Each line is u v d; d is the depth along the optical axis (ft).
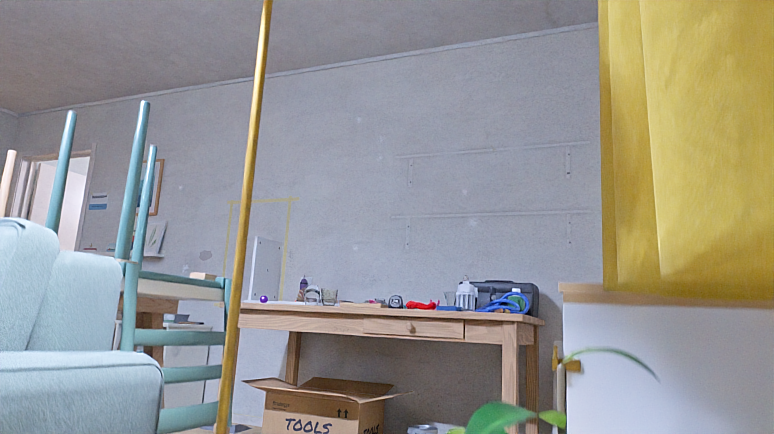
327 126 12.555
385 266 11.248
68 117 5.051
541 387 9.586
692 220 1.488
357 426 8.951
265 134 13.227
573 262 9.811
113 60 13.283
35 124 16.915
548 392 9.524
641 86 1.908
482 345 10.139
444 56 11.730
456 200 10.937
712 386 2.444
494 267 10.354
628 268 1.845
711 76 1.521
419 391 10.425
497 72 11.166
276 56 12.619
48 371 2.641
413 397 10.447
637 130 1.893
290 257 12.208
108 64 13.512
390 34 11.396
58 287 3.205
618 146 1.954
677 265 1.505
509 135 10.784
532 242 10.172
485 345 10.117
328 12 10.721
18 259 3.045
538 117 10.627
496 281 9.710
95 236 14.820
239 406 11.923
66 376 2.706
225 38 11.939
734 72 1.493
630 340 2.612
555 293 9.822
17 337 3.018
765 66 1.465
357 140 12.155
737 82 1.485
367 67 12.459
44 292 3.177
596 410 2.607
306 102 12.939
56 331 3.160
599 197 9.868
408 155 11.574
